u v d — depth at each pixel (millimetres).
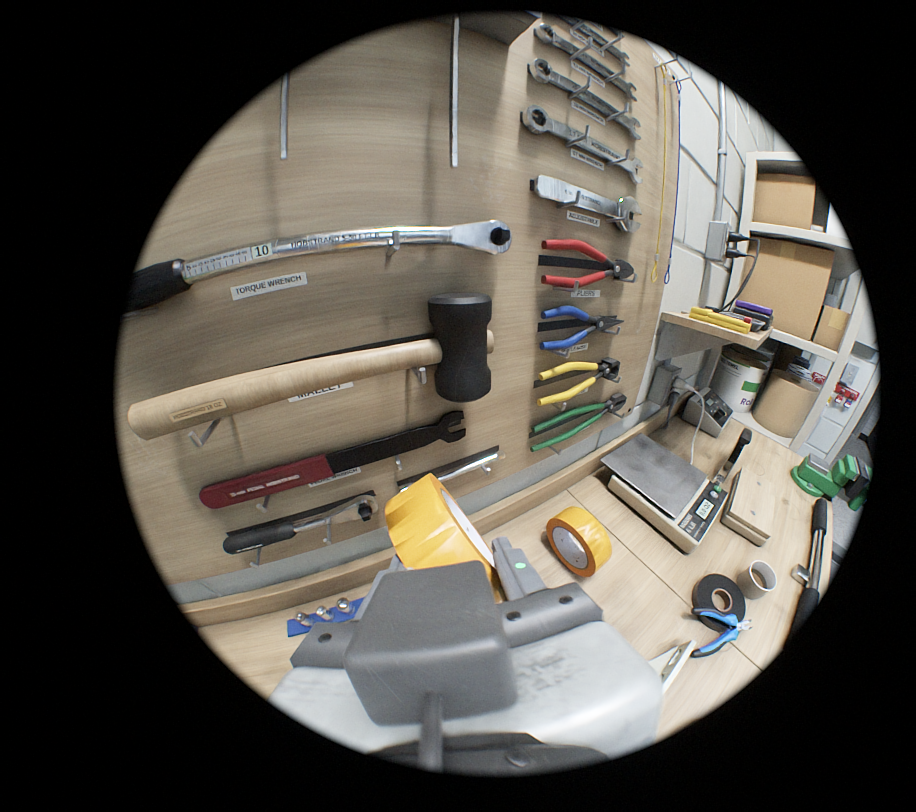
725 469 459
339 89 96
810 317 454
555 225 243
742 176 484
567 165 214
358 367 170
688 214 393
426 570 60
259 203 111
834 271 499
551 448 395
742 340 338
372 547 332
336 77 89
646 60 171
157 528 127
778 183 394
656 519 395
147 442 111
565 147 203
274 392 142
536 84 153
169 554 139
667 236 356
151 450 115
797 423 564
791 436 592
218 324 128
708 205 425
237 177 93
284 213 124
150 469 116
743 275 612
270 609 236
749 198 474
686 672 184
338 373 163
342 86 95
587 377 393
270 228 124
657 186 293
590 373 392
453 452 311
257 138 87
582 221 257
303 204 129
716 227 441
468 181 181
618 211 261
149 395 105
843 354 366
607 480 529
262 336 152
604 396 449
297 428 196
